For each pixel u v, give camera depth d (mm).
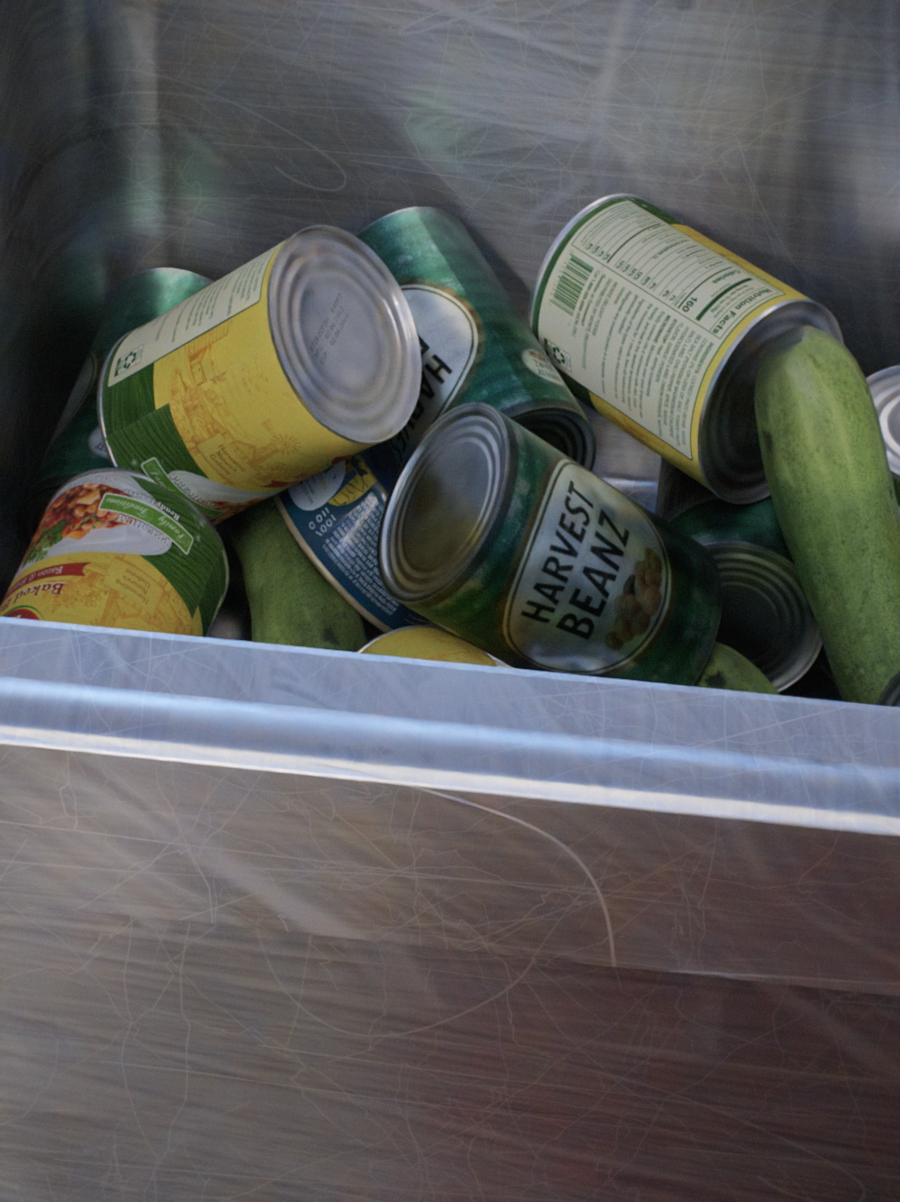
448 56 1030
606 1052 676
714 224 1059
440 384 989
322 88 1042
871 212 1051
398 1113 698
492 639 933
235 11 1027
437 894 592
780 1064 673
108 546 958
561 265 1019
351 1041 682
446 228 1038
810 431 942
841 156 1039
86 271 1078
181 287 1059
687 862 580
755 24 1012
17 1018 689
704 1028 667
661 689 598
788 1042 667
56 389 1082
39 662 595
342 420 944
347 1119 701
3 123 970
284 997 674
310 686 593
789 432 945
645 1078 681
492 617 921
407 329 983
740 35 1015
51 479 1007
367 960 663
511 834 580
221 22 1030
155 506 978
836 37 1012
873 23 1008
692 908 588
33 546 977
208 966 670
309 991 672
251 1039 685
